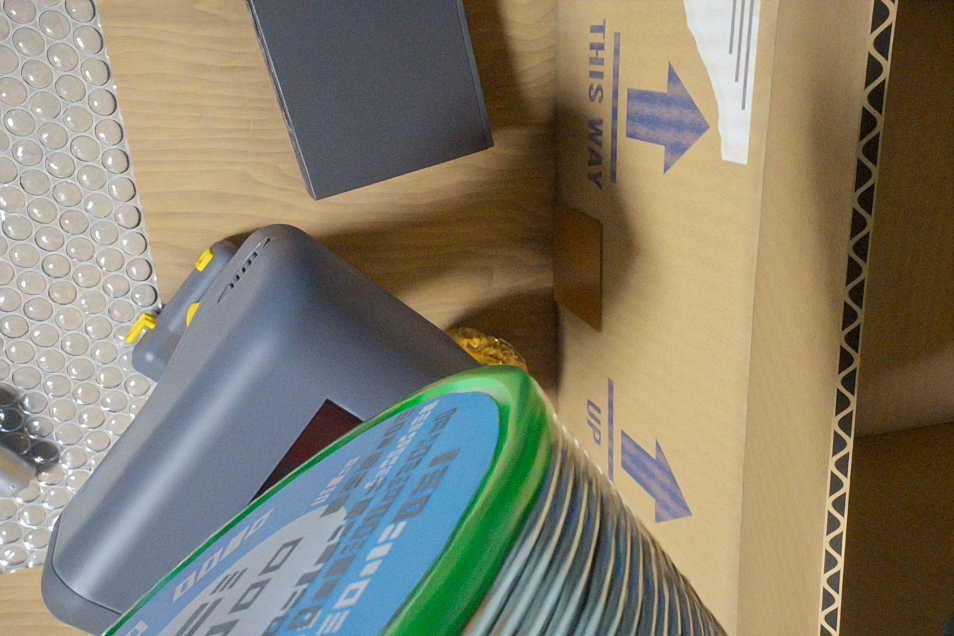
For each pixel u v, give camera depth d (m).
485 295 0.431
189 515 0.213
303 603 0.051
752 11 0.265
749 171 0.275
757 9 0.263
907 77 0.460
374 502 0.059
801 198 0.192
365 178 0.371
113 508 0.212
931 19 0.454
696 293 0.312
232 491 0.215
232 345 0.212
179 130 0.369
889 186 0.476
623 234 0.359
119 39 0.354
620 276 0.367
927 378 0.522
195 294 0.365
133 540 0.211
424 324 0.246
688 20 0.297
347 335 0.219
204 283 0.365
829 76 0.167
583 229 0.395
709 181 0.296
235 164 0.379
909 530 0.430
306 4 0.345
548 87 0.410
